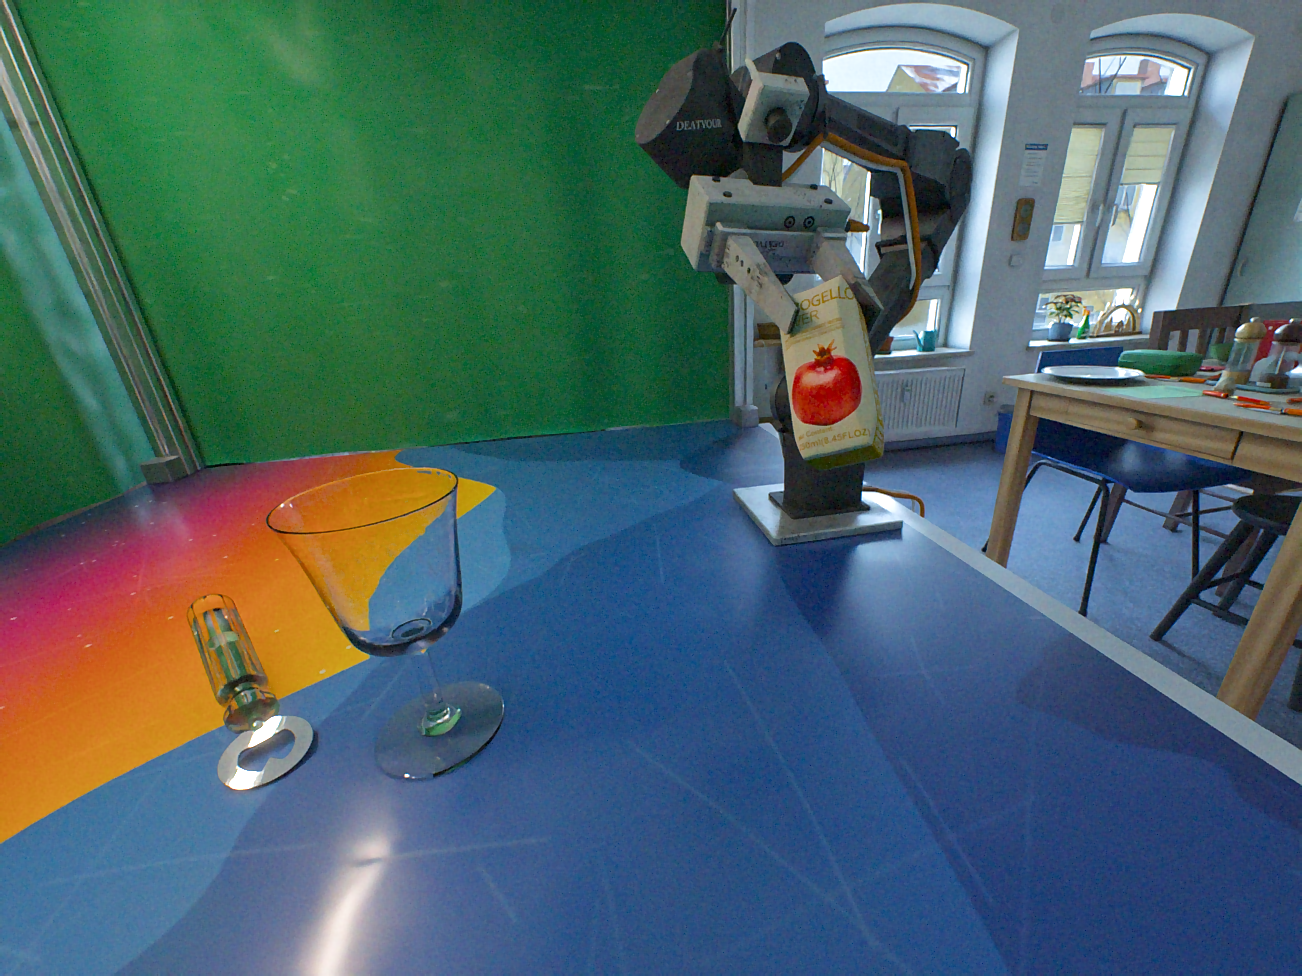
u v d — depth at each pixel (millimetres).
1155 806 252
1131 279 3579
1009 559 2035
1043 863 230
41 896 237
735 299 953
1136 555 2017
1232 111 3058
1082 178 3257
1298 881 218
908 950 202
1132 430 1378
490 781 283
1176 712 305
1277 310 1989
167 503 745
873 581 457
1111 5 2731
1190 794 257
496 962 205
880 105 2908
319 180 810
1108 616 1665
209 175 788
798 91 327
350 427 957
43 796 288
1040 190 3014
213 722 335
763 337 2869
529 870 238
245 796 282
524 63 807
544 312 944
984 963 197
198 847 256
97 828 268
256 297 857
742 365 1009
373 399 939
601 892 227
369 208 834
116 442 809
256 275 847
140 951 215
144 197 785
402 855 247
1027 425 1722
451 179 855
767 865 235
